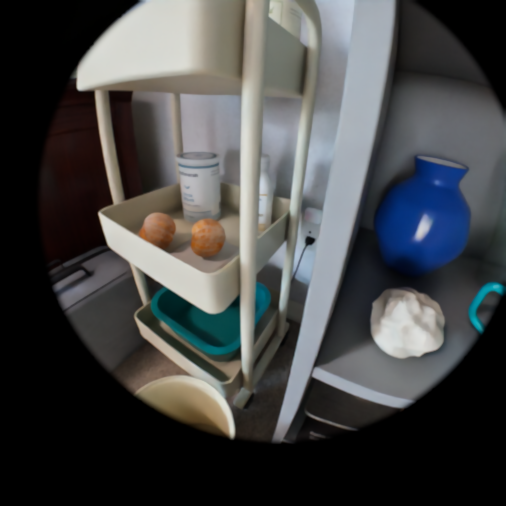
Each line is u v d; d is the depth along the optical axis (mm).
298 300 666
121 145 588
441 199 254
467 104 305
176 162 506
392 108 363
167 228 361
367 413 342
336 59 402
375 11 83
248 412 433
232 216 525
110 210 374
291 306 676
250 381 398
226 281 264
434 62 250
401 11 139
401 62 285
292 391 217
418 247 263
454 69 254
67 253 513
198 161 418
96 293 406
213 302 262
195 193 447
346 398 376
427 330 173
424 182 273
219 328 531
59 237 486
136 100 712
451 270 335
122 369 470
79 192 520
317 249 140
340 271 137
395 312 194
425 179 273
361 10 85
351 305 264
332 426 331
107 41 196
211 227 352
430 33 164
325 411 352
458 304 264
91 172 539
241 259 271
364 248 386
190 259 365
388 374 182
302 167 366
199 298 267
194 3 139
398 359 197
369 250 381
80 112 465
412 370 184
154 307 461
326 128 457
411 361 193
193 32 148
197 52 155
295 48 275
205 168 434
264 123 519
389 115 369
